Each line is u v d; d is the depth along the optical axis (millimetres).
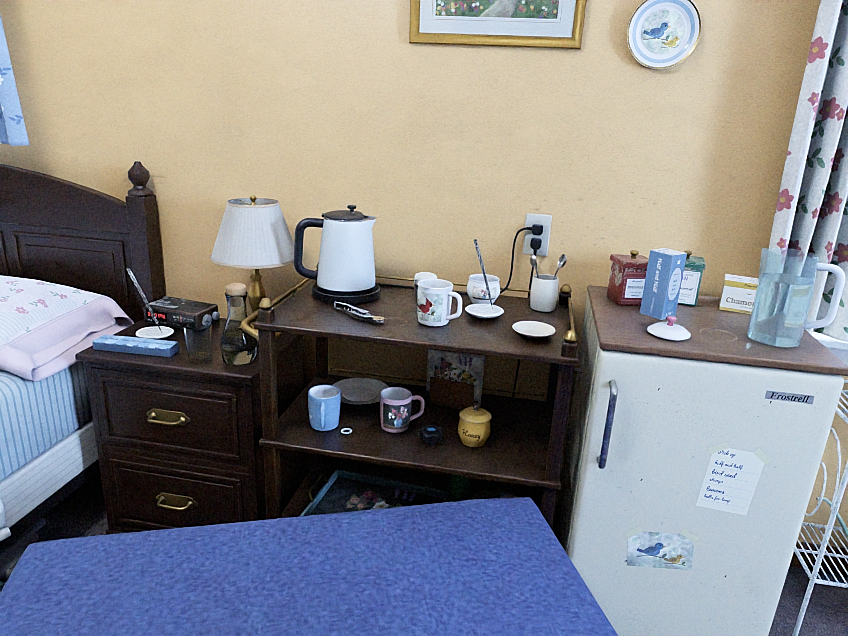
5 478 1525
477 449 1546
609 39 1537
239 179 1834
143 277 1914
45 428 1627
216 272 1944
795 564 1870
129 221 1863
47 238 1963
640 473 1333
